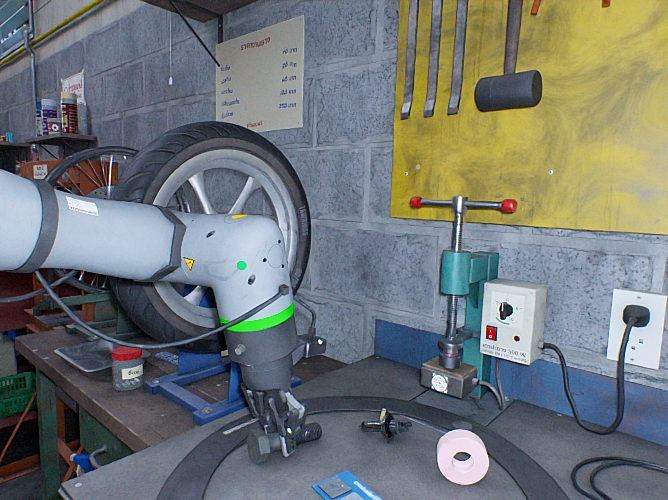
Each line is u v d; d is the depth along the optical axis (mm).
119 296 810
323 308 1247
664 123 691
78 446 2135
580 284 814
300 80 1238
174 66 1668
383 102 1069
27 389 2294
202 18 1483
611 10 726
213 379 1068
